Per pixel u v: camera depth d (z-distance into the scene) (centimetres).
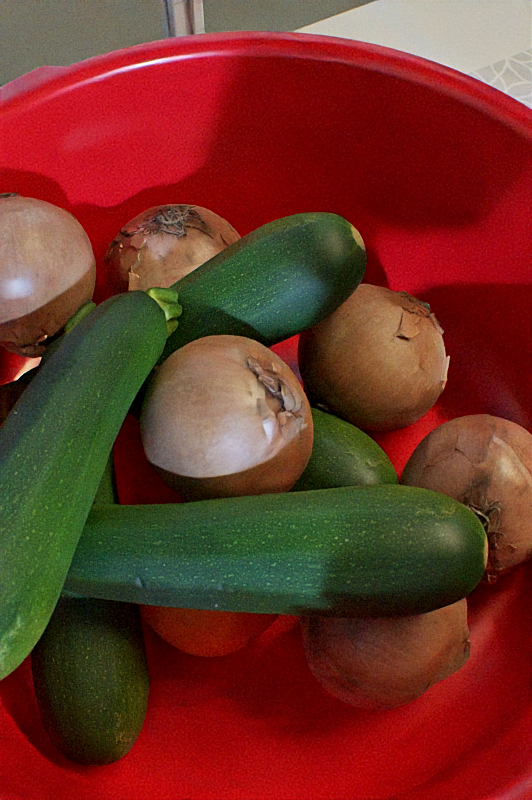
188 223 46.4
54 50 81.4
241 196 51.6
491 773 31.4
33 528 30.8
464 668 43.1
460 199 46.8
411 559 32.9
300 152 48.9
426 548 33.0
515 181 43.5
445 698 42.5
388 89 44.3
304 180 50.4
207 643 39.2
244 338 39.8
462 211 47.2
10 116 42.6
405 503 34.0
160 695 42.7
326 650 37.6
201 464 37.1
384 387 43.4
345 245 40.7
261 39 44.2
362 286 45.4
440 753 40.4
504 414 49.4
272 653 43.6
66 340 37.2
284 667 43.2
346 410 44.6
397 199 49.2
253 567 34.1
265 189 51.2
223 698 42.6
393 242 51.6
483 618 44.3
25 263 39.0
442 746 40.7
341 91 45.4
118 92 44.7
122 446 49.0
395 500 34.1
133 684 38.9
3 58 79.5
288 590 34.0
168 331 41.0
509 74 62.8
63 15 78.6
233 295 41.2
